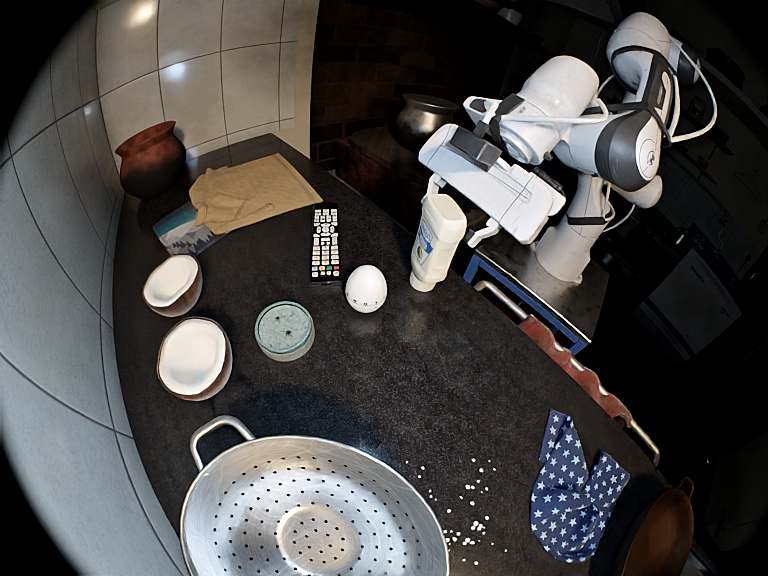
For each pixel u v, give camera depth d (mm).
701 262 1136
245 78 556
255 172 575
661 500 193
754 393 796
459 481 256
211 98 525
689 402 1322
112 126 316
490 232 318
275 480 202
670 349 1563
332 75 755
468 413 312
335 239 435
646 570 126
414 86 1028
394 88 974
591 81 216
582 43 1286
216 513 147
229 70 497
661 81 157
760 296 1270
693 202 1283
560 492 235
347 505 214
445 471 262
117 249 352
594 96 242
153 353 265
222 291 355
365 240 476
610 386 1350
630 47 172
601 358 1482
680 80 197
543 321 1593
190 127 540
